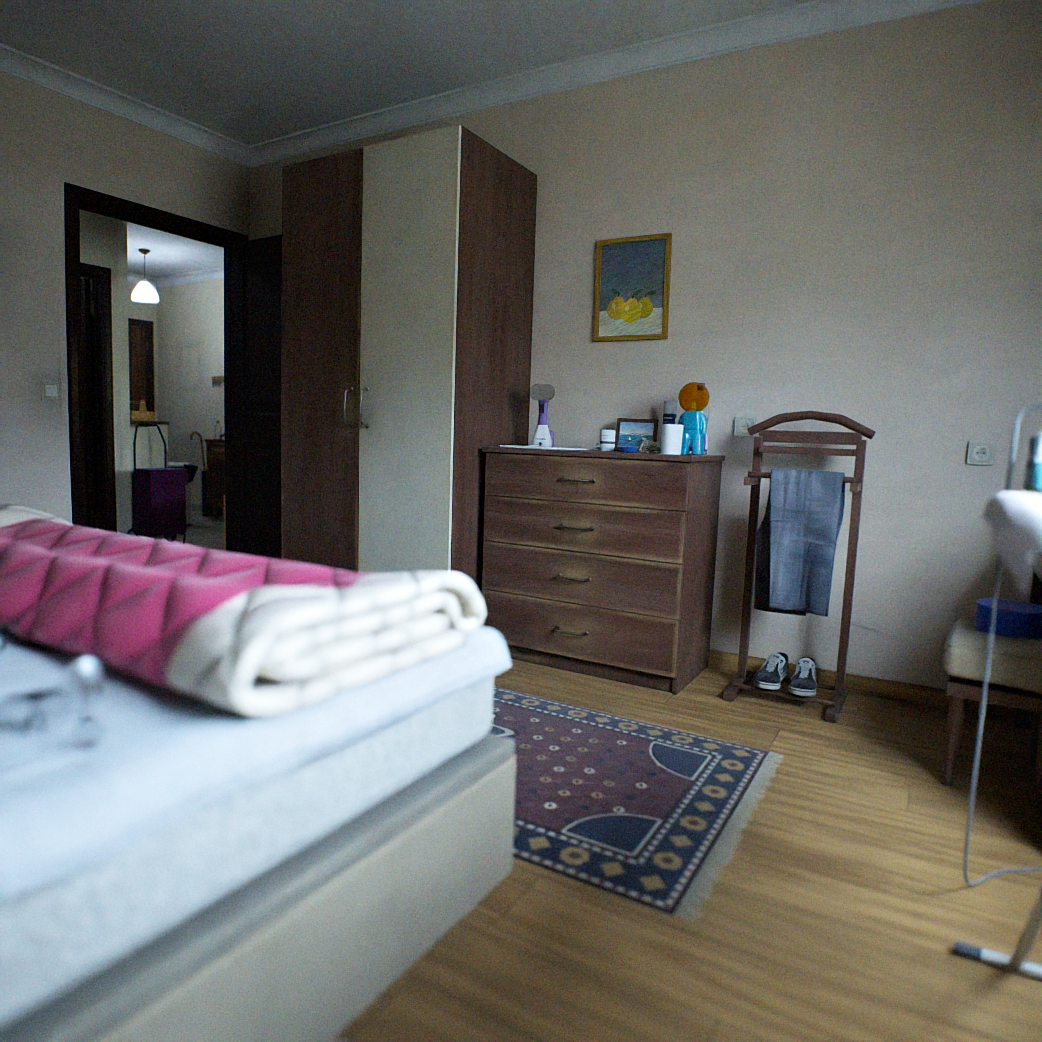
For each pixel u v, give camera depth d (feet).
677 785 6.447
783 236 9.127
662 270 9.909
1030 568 8.064
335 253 10.251
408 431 9.836
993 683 6.449
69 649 3.558
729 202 9.431
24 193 10.554
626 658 9.079
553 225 10.761
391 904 3.697
